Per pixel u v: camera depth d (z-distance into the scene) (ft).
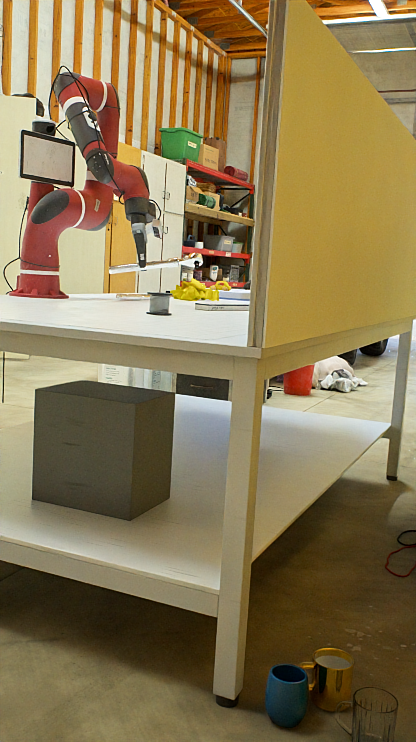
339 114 5.168
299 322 4.820
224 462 7.574
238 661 4.583
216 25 36.344
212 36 36.477
